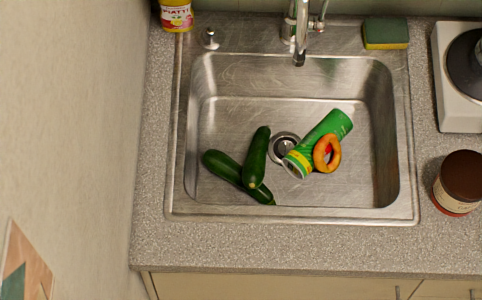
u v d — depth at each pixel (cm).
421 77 170.2
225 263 151.5
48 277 87.2
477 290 176.2
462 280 169.7
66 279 97.9
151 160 160.8
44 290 85.6
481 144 163.3
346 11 176.2
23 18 76.1
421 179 159.7
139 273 169.1
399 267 151.6
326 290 179.8
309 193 176.3
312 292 181.6
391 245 153.5
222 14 176.8
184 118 164.9
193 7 176.1
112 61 127.5
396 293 173.8
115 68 130.7
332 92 184.4
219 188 176.6
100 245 120.9
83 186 106.7
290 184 177.2
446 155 162.1
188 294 185.8
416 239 154.1
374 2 173.0
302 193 176.3
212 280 174.5
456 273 151.3
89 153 110.3
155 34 174.2
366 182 177.7
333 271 152.0
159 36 174.0
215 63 175.2
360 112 185.5
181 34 173.9
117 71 132.8
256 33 174.4
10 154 72.9
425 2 172.6
